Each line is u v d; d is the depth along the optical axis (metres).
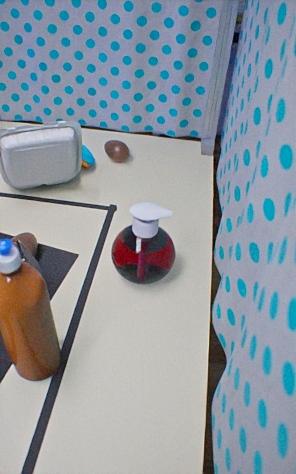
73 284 0.746
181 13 0.959
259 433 0.345
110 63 1.082
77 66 1.106
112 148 1.042
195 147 1.167
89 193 0.966
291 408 0.281
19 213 0.897
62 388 0.587
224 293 0.623
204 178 1.042
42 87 1.154
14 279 0.453
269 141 0.437
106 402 0.574
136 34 1.011
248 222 0.511
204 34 0.999
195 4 0.942
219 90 1.033
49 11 1.001
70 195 0.957
